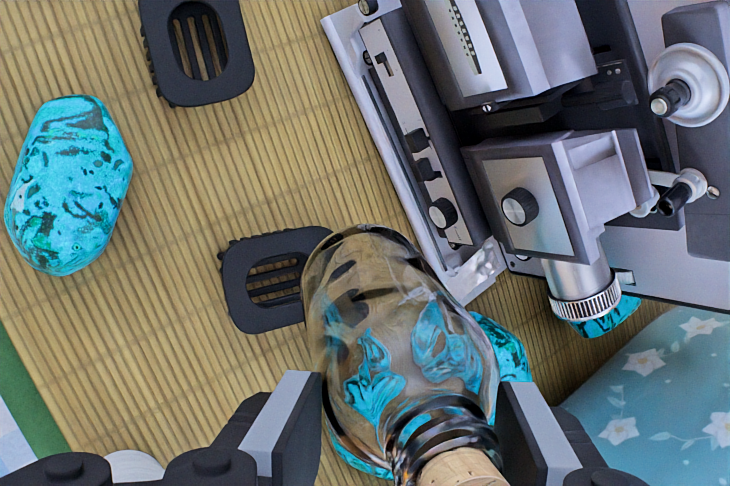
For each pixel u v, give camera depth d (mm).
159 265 342
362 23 348
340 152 395
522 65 267
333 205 396
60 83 305
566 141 278
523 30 261
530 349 502
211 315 361
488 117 326
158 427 350
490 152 323
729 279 292
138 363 341
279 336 385
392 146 397
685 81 222
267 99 366
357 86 383
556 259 323
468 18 280
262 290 372
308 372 110
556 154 281
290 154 377
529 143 296
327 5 380
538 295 501
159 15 302
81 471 66
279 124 372
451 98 326
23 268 304
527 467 81
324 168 390
